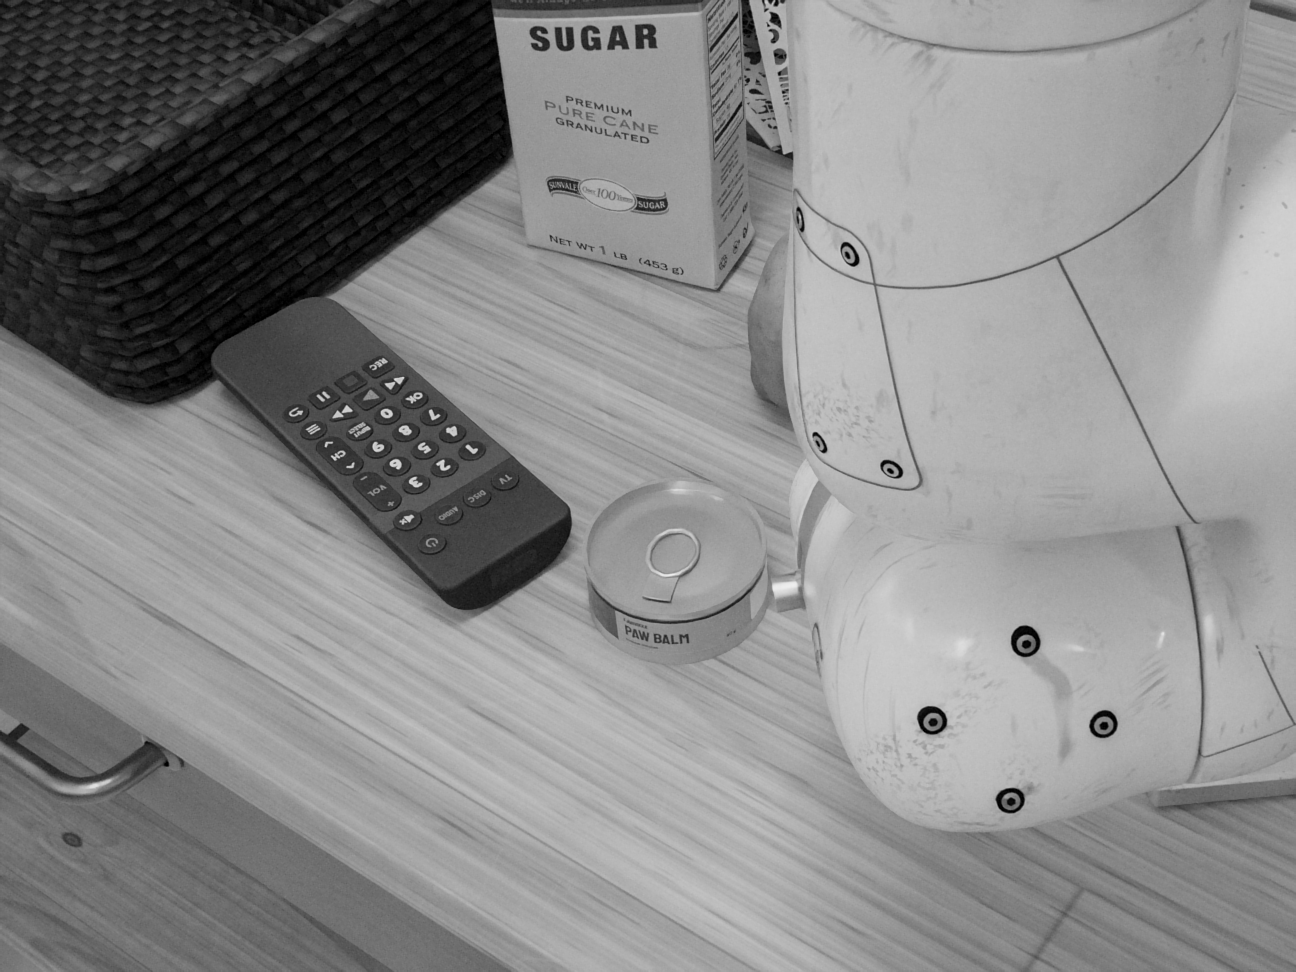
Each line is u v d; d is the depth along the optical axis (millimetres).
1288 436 381
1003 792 448
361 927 811
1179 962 612
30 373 834
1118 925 622
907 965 618
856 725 457
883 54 328
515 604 729
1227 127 354
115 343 786
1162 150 338
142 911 1297
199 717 703
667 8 752
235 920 1288
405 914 772
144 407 815
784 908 634
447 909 656
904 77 328
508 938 639
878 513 407
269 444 795
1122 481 386
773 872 644
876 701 449
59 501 781
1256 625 431
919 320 363
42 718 899
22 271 789
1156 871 635
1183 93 332
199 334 803
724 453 775
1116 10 313
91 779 807
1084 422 375
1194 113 338
